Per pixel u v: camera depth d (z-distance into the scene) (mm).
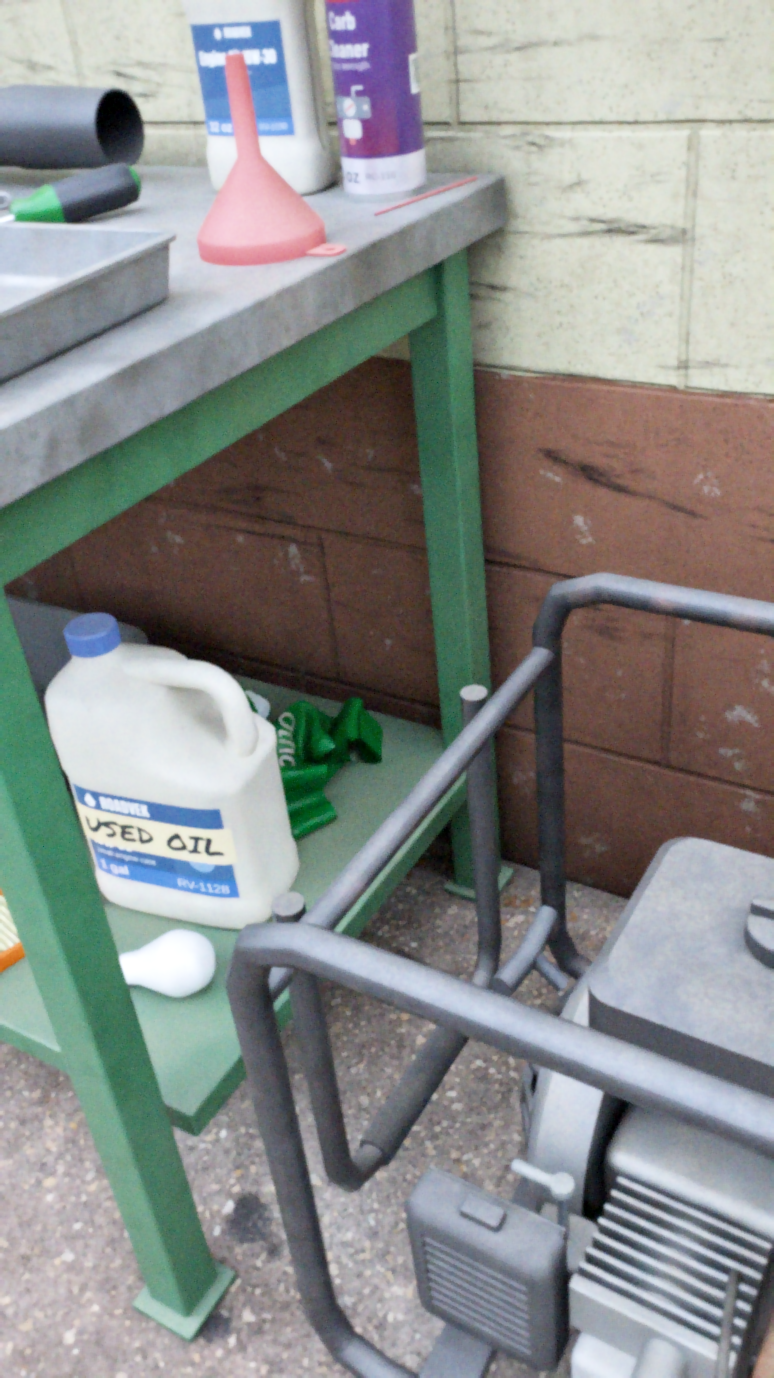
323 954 615
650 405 1029
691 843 838
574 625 1195
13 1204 1110
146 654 1040
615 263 980
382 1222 1060
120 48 1115
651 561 1110
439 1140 1123
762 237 912
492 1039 570
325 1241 1050
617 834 1317
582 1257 796
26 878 727
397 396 1159
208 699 1069
